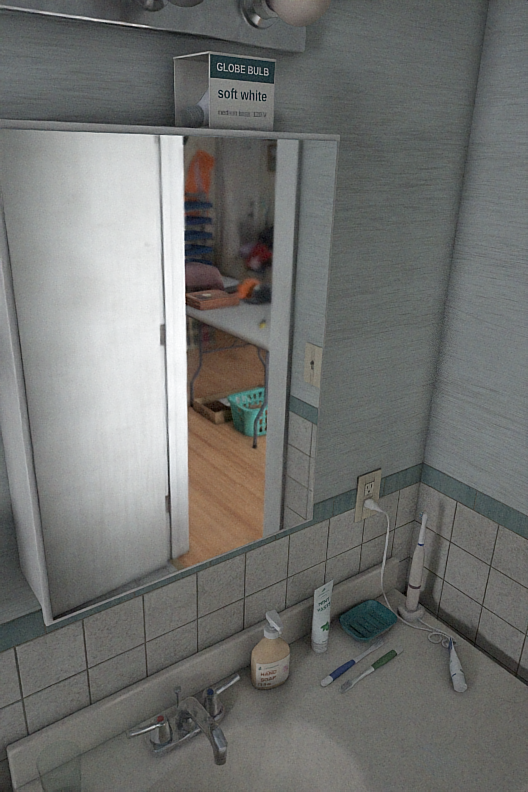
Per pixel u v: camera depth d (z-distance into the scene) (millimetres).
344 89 991
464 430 1345
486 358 1265
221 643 1229
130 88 796
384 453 1362
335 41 952
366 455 1327
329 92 976
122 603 1061
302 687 1241
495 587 1358
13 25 699
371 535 1430
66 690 1049
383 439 1344
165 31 779
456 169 1205
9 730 1006
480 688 1252
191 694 1209
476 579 1397
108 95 783
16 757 1006
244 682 1248
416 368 1332
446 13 1064
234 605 1230
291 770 1191
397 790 1048
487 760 1105
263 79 790
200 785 1131
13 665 971
